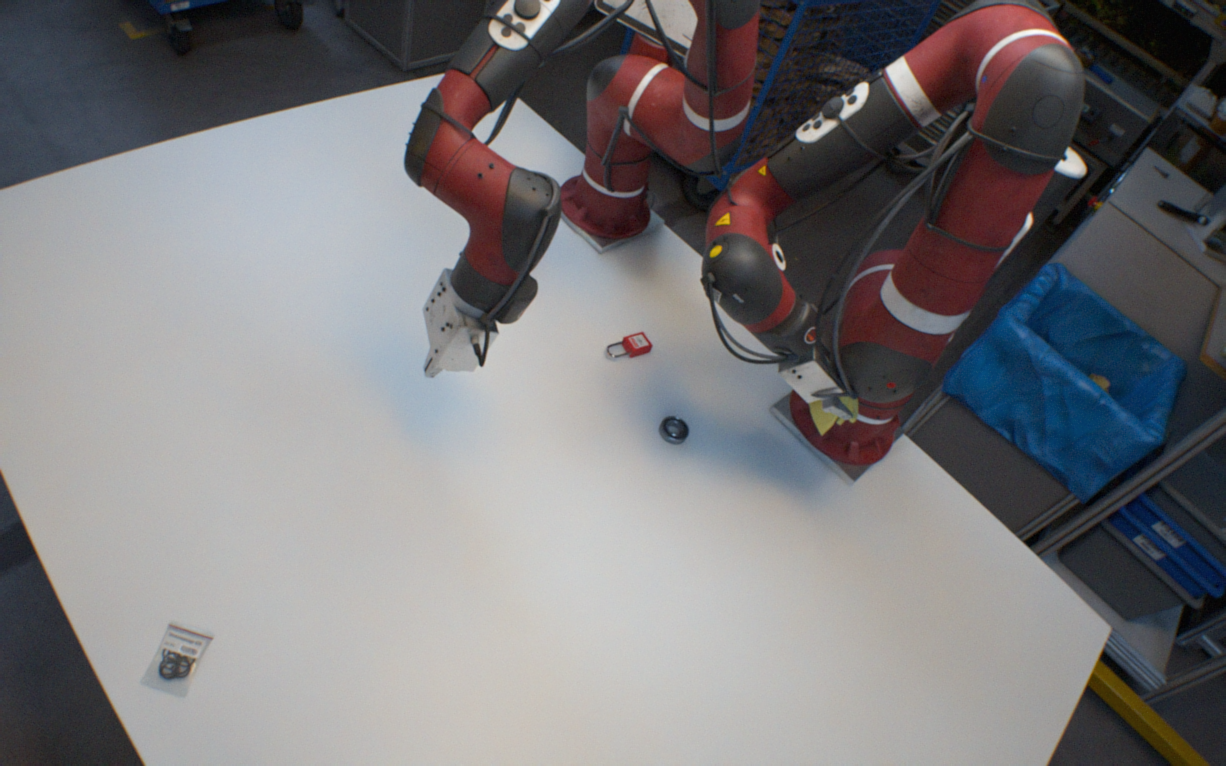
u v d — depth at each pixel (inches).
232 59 118.19
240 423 41.59
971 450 83.63
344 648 35.43
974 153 28.62
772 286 36.47
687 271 60.47
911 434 88.02
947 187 29.76
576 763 34.79
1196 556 72.40
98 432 38.85
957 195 29.85
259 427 41.75
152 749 30.28
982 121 28.02
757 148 116.00
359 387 45.23
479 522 41.56
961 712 41.41
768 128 108.58
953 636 44.62
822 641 42.24
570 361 50.98
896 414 50.86
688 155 47.92
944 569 47.77
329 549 38.37
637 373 51.87
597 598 40.48
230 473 39.54
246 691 32.97
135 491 37.42
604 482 45.39
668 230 63.35
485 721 34.98
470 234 34.02
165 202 50.79
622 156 55.27
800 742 38.10
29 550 62.96
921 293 33.08
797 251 122.34
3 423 37.53
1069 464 74.68
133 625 33.31
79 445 38.07
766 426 51.79
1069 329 84.78
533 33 32.61
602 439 47.43
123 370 41.65
